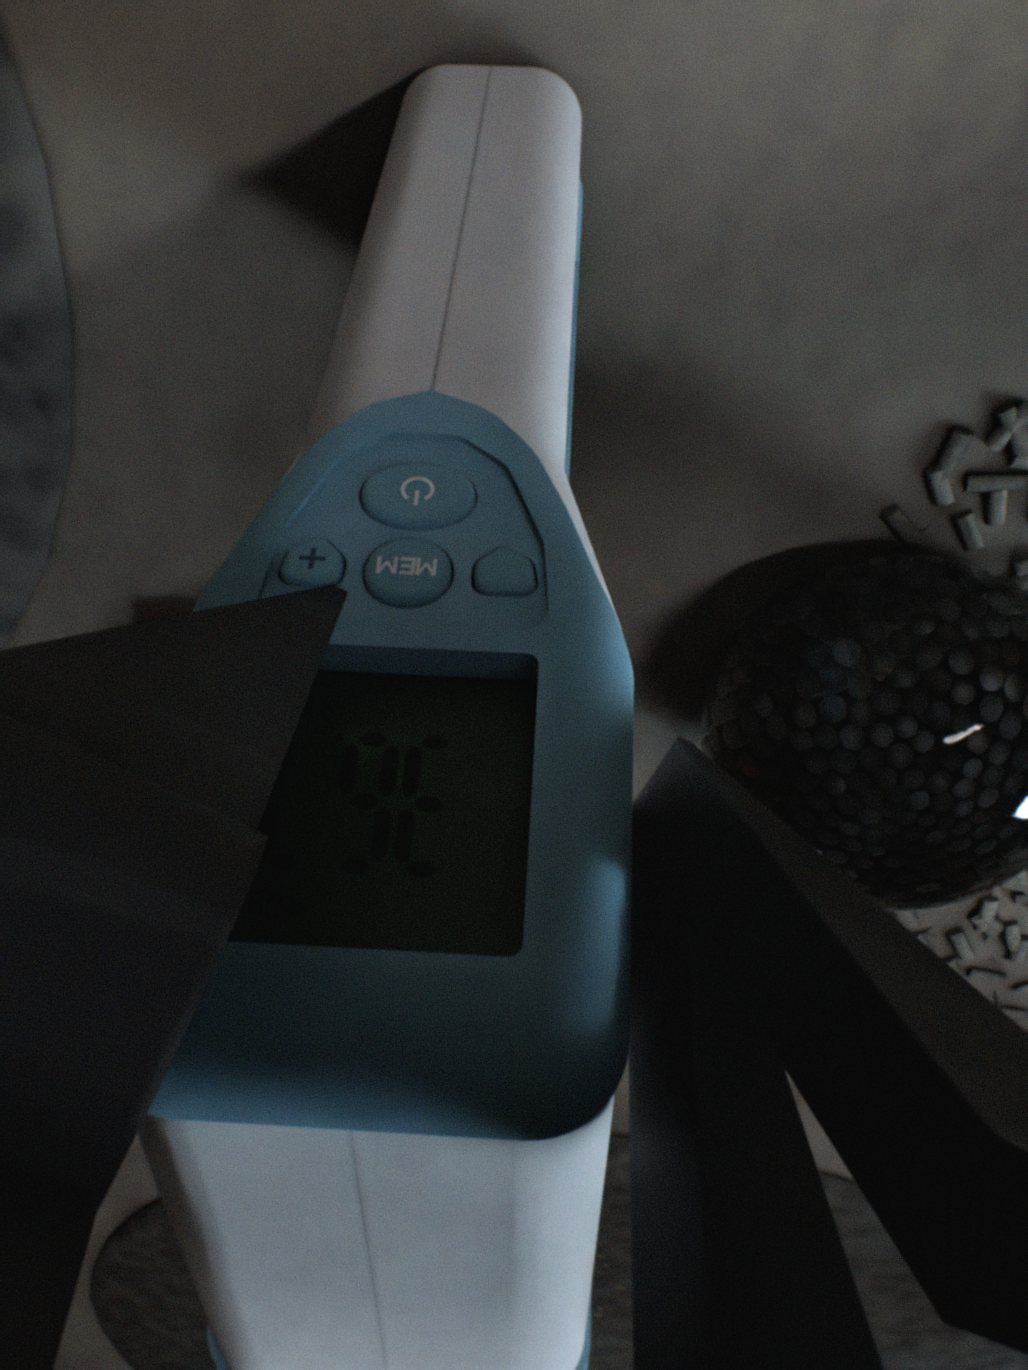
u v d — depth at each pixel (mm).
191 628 90
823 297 230
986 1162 76
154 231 229
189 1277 527
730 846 111
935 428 246
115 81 212
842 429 248
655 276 229
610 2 199
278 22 204
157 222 228
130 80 211
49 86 213
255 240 229
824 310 231
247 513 269
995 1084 83
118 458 262
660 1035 111
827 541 266
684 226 223
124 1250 513
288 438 256
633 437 252
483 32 203
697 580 274
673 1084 107
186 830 50
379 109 212
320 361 244
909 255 224
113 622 292
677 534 267
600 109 210
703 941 113
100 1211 500
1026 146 210
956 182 215
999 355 235
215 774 71
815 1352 96
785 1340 95
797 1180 103
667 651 288
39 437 255
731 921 107
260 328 240
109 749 68
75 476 266
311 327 240
